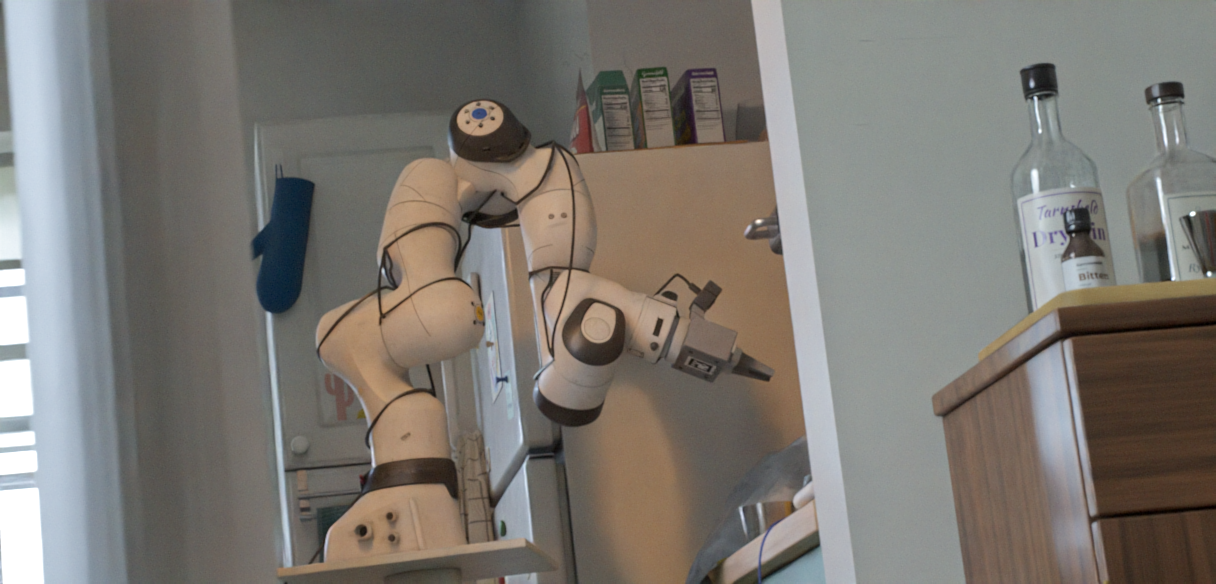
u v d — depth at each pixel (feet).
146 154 2.574
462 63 20.157
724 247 13.890
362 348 11.554
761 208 13.970
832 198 7.928
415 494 11.309
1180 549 6.486
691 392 13.677
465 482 15.445
